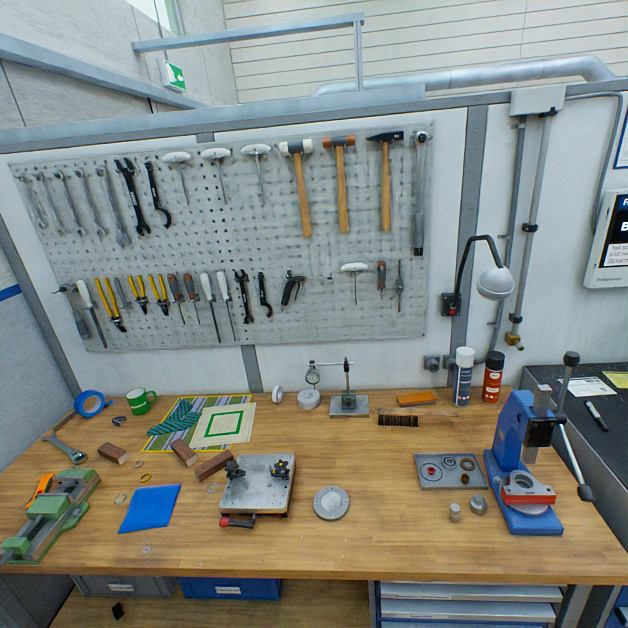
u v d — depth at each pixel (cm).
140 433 141.2
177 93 288.5
